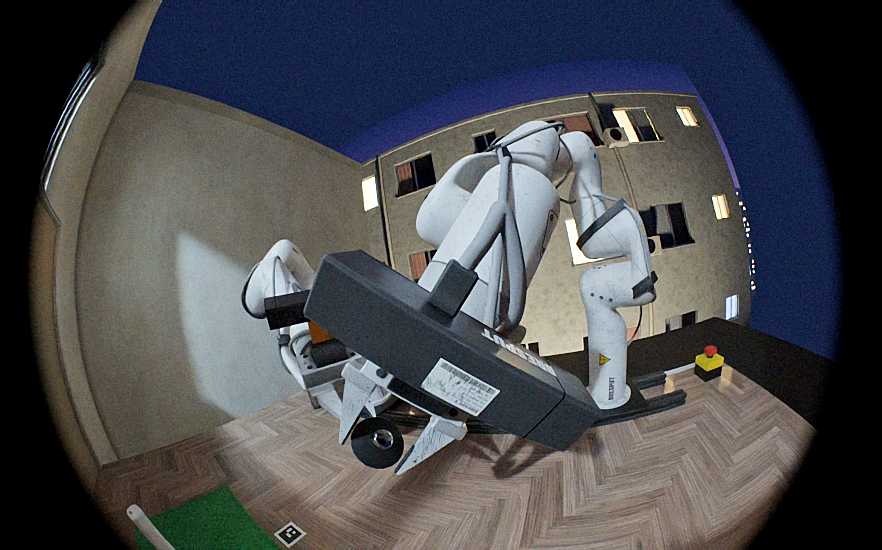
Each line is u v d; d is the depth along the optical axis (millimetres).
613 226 367
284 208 1489
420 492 322
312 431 556
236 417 882
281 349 364
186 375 680
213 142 889
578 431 72
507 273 144
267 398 1121
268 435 504
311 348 236
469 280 79
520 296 85
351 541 198
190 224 811
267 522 192
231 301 1045
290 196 1545
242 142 1107
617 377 386
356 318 74
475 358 72
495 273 129
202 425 666
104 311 275
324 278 73
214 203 959
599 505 186
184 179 741
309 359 244
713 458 112
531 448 390
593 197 401
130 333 415
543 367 85
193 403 666
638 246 330
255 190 1249
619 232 358
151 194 544
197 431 623
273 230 1390
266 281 409
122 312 385
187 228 793
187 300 776
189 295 791
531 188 151
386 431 163
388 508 282
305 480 339
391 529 232
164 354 587
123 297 399
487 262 143
